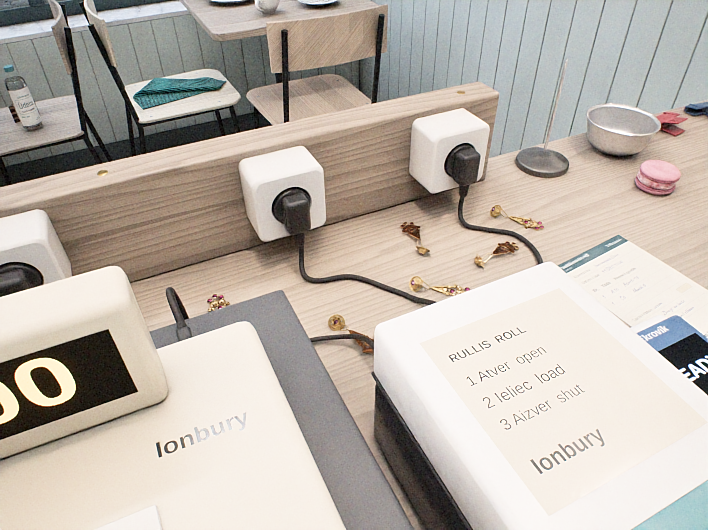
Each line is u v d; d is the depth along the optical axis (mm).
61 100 1962
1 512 222
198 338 299
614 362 280
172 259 523
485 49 1803
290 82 2044
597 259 536
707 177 655
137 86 2047
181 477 235
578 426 251
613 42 1336
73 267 480
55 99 1971
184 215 499
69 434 248
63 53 1574
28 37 2036
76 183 447
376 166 565
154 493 229
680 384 268
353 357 445
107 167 467
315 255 548
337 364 439
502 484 230
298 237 495
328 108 1854
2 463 240
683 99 1210
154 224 491
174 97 1945
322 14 1780
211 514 222
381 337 300
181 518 221
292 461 240
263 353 293
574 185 644
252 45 2446
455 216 597
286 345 339
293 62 1573
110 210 463
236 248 550
